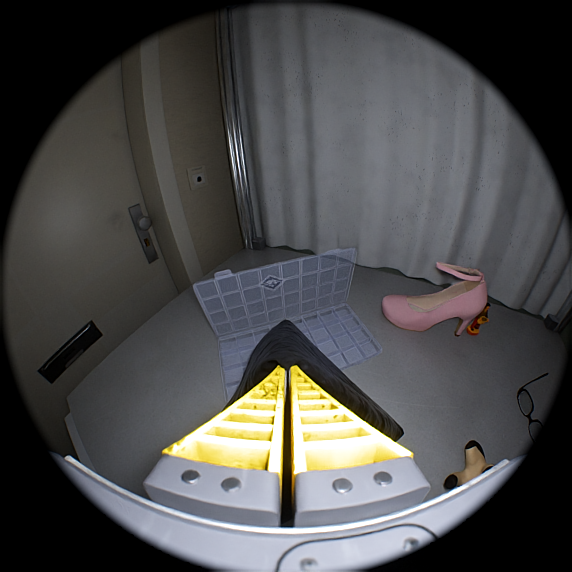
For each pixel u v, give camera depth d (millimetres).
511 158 226
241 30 296
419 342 370
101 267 519
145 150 438
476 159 288
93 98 260
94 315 521
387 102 318
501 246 360
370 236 551
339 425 59
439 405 257
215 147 629
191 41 310
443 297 377
